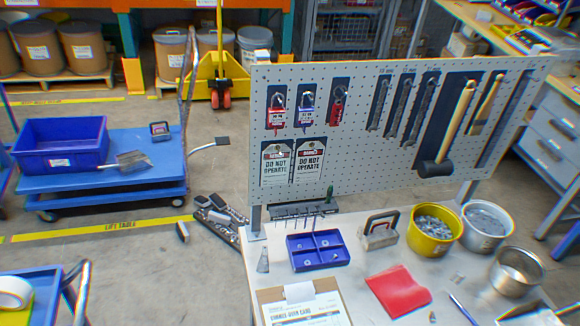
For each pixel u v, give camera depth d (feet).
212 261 7.273
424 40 13.852
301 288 3.567
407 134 3.592
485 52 11.647
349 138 3.455
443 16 13.843
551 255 8.107
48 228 7.496
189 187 7.832
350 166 3.687
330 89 3.074
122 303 6.513
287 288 3.545
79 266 3.509
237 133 10.242
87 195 8.200
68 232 7.466
